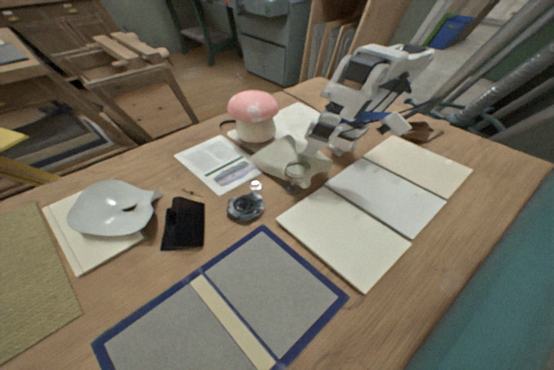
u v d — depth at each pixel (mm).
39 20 1603
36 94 875
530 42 1975
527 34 690
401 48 237
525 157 437
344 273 274
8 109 864
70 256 296
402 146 433
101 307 266
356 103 202
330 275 290
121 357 231
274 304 263
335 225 318
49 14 1609
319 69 1933
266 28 1785
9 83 800
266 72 2218
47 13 1599
